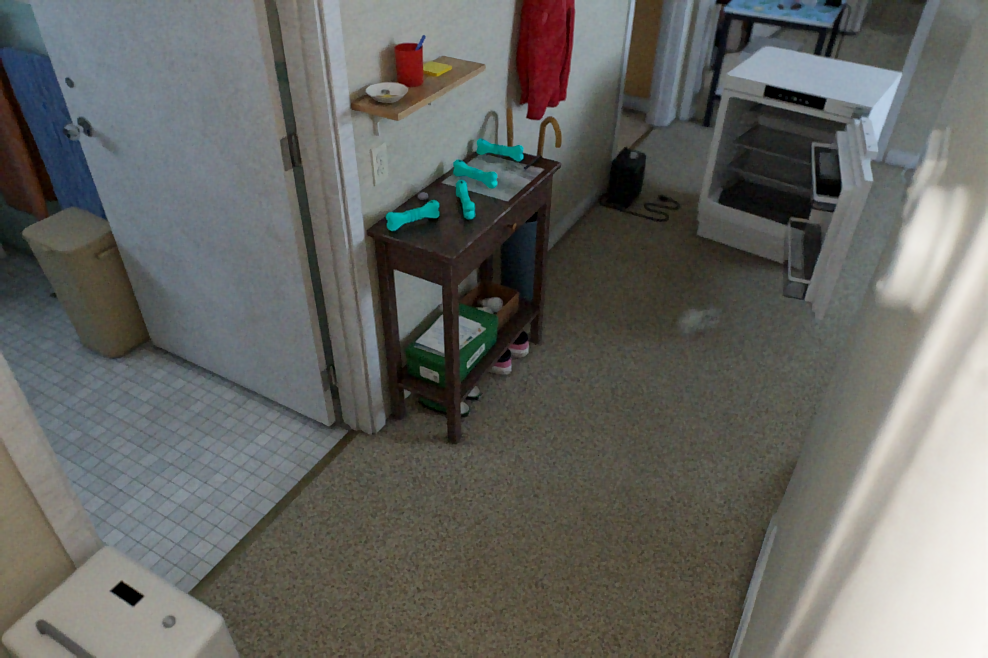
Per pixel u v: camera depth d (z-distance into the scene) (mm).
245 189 2055
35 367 2771
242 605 2011
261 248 2168
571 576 2098
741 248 3510
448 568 2112
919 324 690
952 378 471
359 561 2126
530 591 2058
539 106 2618
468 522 2240
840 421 1152
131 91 2073
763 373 2806
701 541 2198
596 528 2230
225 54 1806
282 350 2416
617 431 2553
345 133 1869
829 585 674
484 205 2227
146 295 2678
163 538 2178
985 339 427
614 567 2123
